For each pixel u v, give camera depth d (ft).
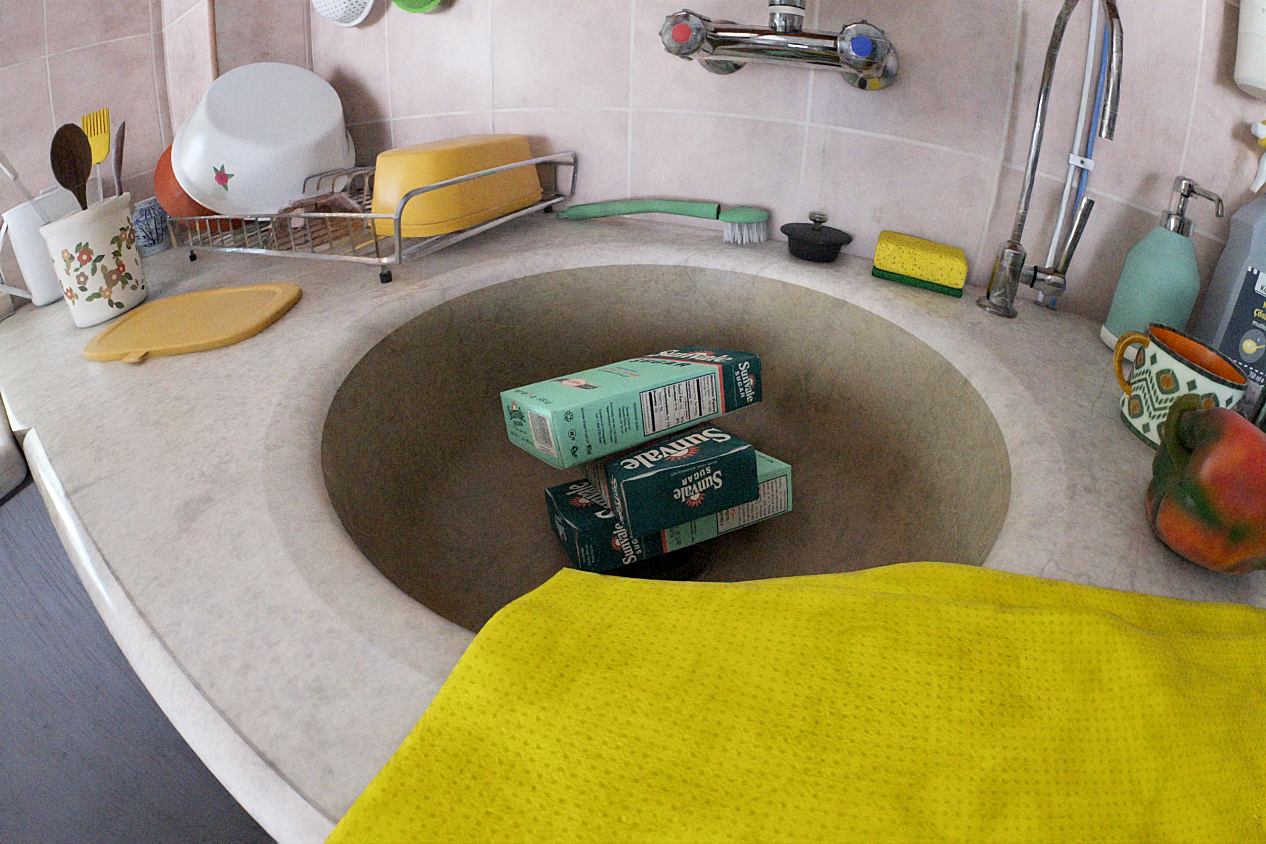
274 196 1.848
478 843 0.330
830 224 1.766
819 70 1.509
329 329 1.158
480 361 1.561
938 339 1.255
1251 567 0.467
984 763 0.381
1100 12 0.989
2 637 0.706
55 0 1.131
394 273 1.492
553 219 2.032
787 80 1.570
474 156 1.588
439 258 1.606
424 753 0.395
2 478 0.695
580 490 1.374
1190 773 0.295
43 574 0.850
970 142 1.417
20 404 0.845
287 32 2.050
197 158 1.615
